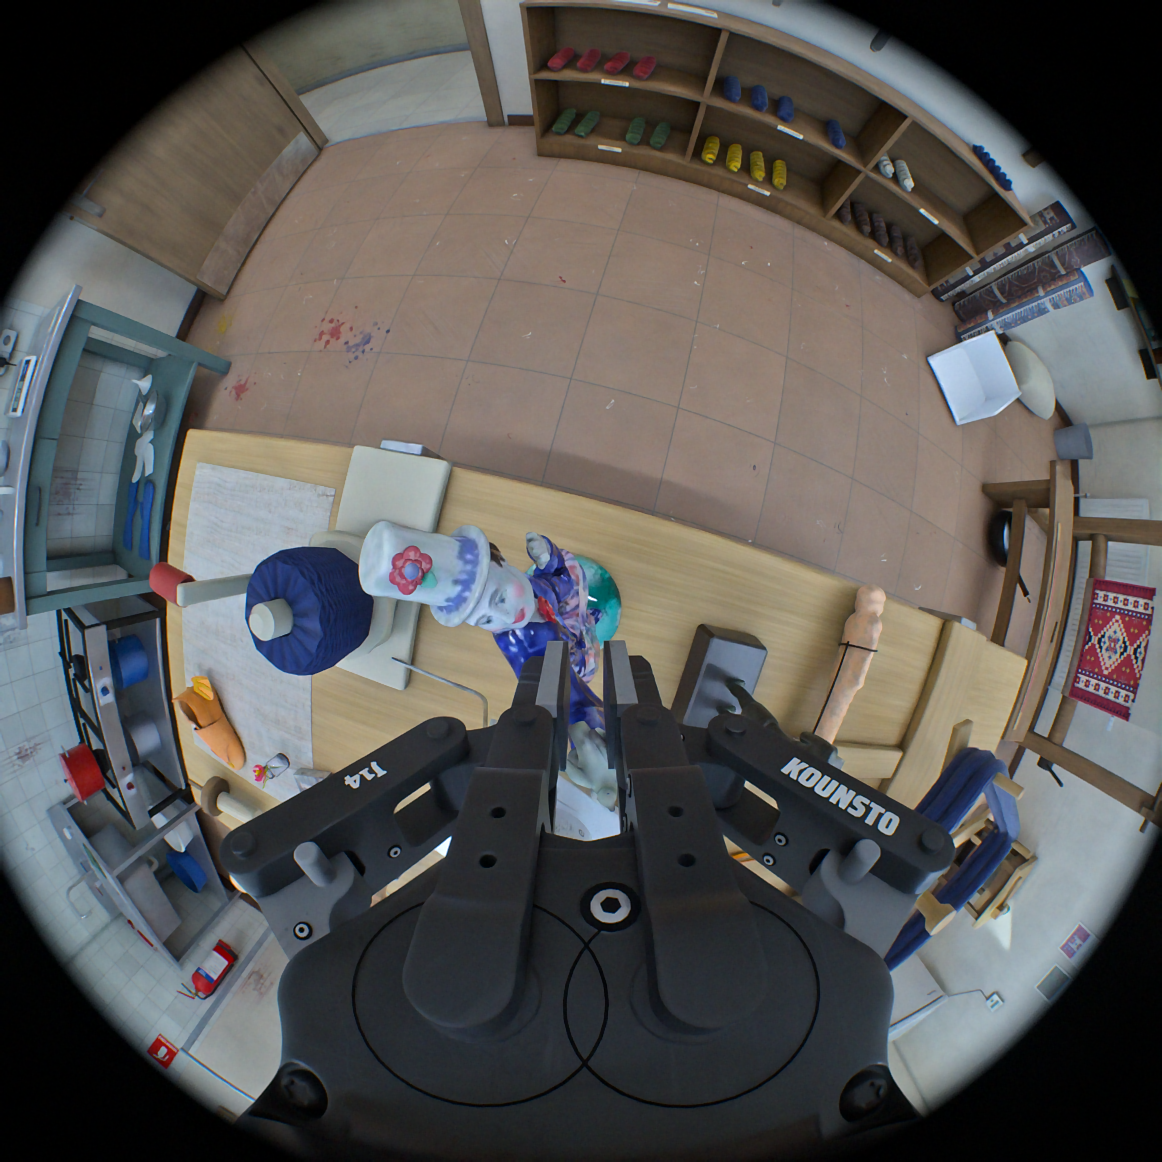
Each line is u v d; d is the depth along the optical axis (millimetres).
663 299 997
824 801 51
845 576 1095
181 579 154
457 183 924
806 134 476
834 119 397
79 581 746
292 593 182
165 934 610
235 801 342
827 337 991
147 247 398
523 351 1029
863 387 1010
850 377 1008
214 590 179
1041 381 725
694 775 57
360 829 54
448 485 318
